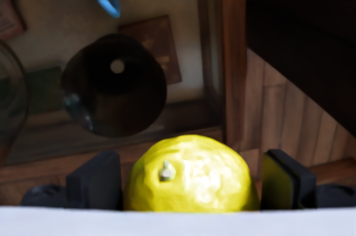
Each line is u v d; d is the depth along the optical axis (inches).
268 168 4.14
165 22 20.17
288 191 3.19
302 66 14.28
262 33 18.64
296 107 59.65
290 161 3.63
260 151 64.73
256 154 65.03
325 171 68.07
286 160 3.69
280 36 16.10
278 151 4.22
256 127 60.93
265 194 4.30
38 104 22.04
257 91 56.25
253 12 19.39
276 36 16.63
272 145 64.31
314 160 69.18
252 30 20.33
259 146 63.89
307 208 2.86
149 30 20.32
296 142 64.96
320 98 13.10
